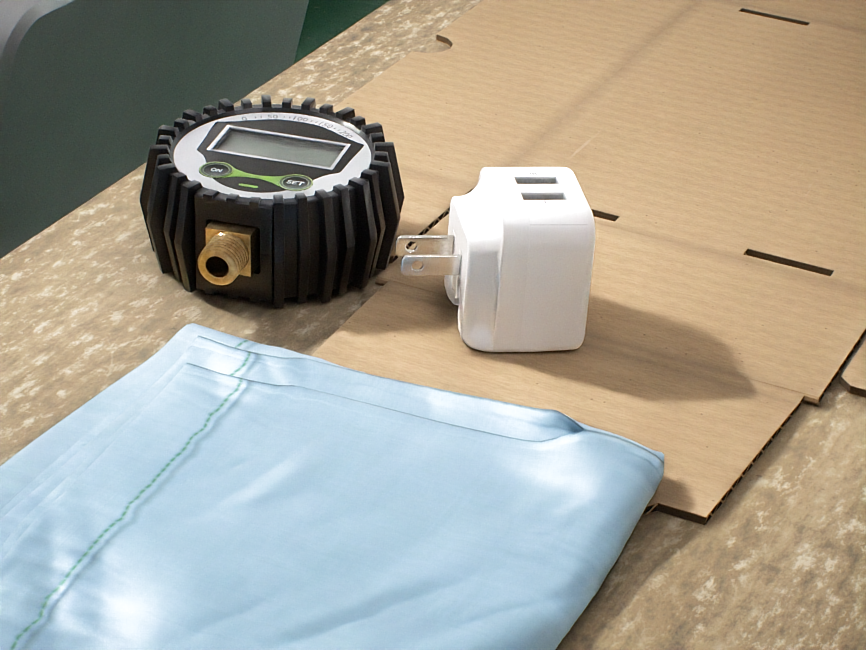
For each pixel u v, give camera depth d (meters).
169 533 0.580
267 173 0.709
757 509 0.623
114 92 1.821
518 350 0.683
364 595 0.562
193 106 1.959
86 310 0.697
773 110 0.860
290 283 0.704
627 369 0.680
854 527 0.618
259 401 0.639
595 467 0.610
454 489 0.606
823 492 0.632
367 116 0.832
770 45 0.919
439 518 0.594
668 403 0.664
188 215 0.698
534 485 0.609
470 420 0.635
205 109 0.741
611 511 0.597
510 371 0.675
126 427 0.625
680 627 0.573
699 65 0.895
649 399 0.665
